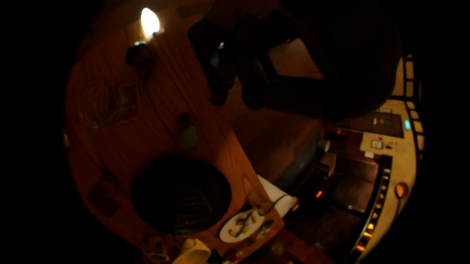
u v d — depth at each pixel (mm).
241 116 1288
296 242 1056
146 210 260
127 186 235
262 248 988
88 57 129
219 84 135
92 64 145
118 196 211
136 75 239
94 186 157
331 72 67
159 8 680
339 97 62
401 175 737
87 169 149
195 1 842
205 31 812
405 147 956
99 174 178
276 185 1753
